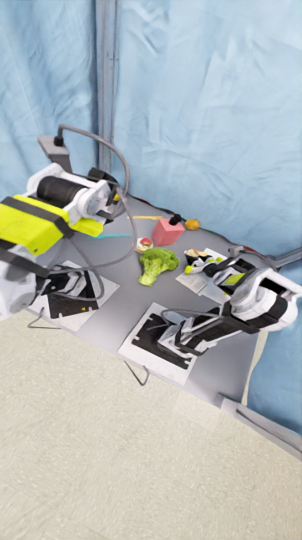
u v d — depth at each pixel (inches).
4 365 39.25
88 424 37.00
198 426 40.84
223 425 41.98
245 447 40.61
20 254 6.60
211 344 14.14
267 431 13.57
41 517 29.58
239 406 16.86
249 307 10.10
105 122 22.35
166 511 32.87
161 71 17.54
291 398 15.31
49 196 8.79
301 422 13.64
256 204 25.20
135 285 23.34
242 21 13.30
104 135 23.93
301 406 14.34
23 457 32.68
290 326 21.41
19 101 15.64
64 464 33.29
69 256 23.55
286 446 12.01
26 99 15.77
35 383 38.72
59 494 31.27
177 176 26.59
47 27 13.89
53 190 8.63
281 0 12.23
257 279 11.54
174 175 26.49
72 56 16.21
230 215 28.47
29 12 12.55
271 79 15.32
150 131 22.64
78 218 9.92
